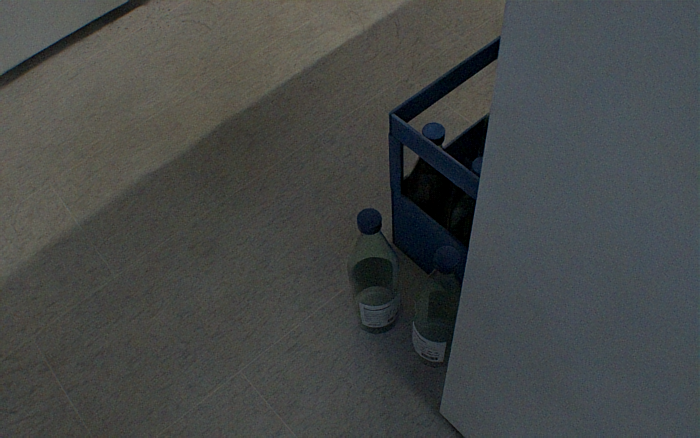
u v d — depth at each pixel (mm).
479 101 1319
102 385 1015
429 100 900
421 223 986
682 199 295
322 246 1142
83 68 1477
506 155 393
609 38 273
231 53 1461
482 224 470
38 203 1247
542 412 596
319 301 1079
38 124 1379
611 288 387
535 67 324
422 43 1434
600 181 337
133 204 1227
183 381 1012
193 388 1004
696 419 392
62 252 1173
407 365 1003
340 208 1187
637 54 266
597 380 471
